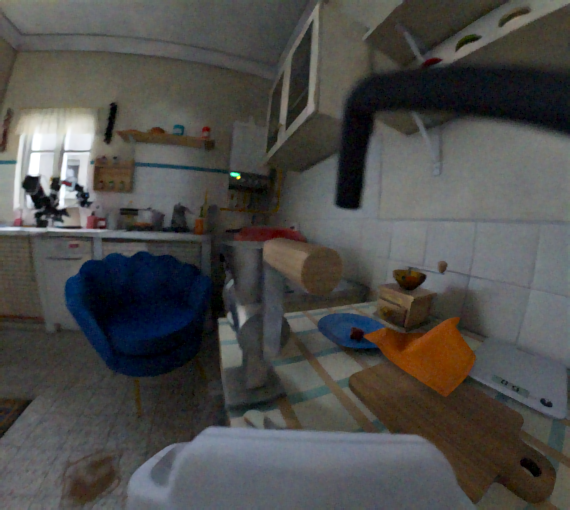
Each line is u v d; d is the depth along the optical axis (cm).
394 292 47.5
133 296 104.3
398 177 66.8
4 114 96.2
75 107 128.2
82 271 75.9
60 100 121.8
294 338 40.3
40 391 60.3
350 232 93.1
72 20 89.7
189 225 196.3
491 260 38.3
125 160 162.6
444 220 50.9
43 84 109.4
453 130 45.8
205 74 178.7
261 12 124.0
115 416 65.9
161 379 98.8
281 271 12.0
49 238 102.5
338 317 48.5
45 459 34.8
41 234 97.5
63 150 138.4
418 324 45.6
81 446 46.2
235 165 181.5
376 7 64.2
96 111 140.9
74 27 97.2
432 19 35.8
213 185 202.4
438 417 17.6
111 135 149.1
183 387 96.7
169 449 9.3
